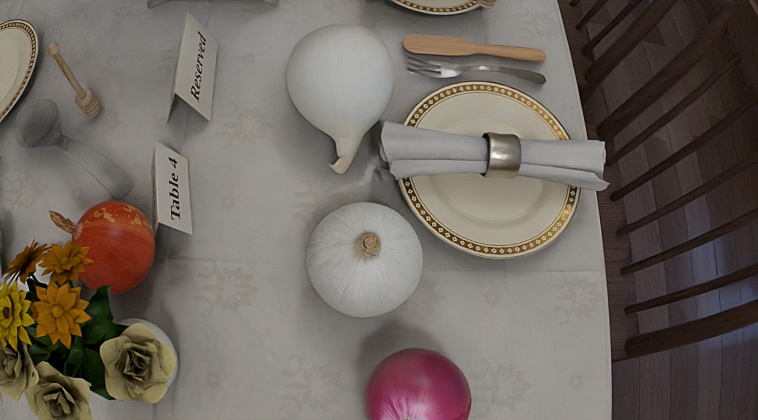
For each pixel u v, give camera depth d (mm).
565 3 952
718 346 1172
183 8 513
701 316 1202
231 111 471
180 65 421
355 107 399
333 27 400
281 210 440
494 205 441
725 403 1106
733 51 1607
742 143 1435
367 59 392
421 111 459
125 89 473
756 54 465
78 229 346
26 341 178
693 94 613
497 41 524
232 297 410
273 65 492
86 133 453
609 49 803
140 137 455
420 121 456
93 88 471
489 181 449
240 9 516
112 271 345
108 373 212
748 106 502
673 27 1590
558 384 401
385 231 352
